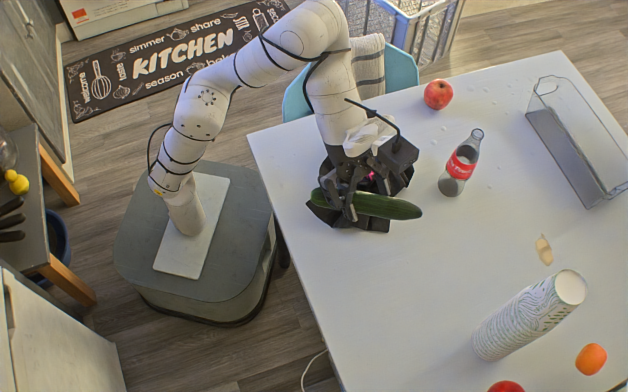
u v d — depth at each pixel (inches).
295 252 39.42
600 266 39.07
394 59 48.77
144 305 66.70
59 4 84.93
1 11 56.14
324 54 25.58
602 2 101.08
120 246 58.17
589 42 94.05
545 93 48.05
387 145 26.14
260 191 62.07
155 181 46.69
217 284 56.26
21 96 57.24
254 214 60.55
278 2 95.67
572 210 41.61
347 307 37.37
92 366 50.08
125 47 89.60
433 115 46.15
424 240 40.08
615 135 45.81
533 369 35.05
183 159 39.71
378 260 39.21
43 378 37.32
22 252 51.08
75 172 76.69
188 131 34.38
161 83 85.18
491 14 96.45
